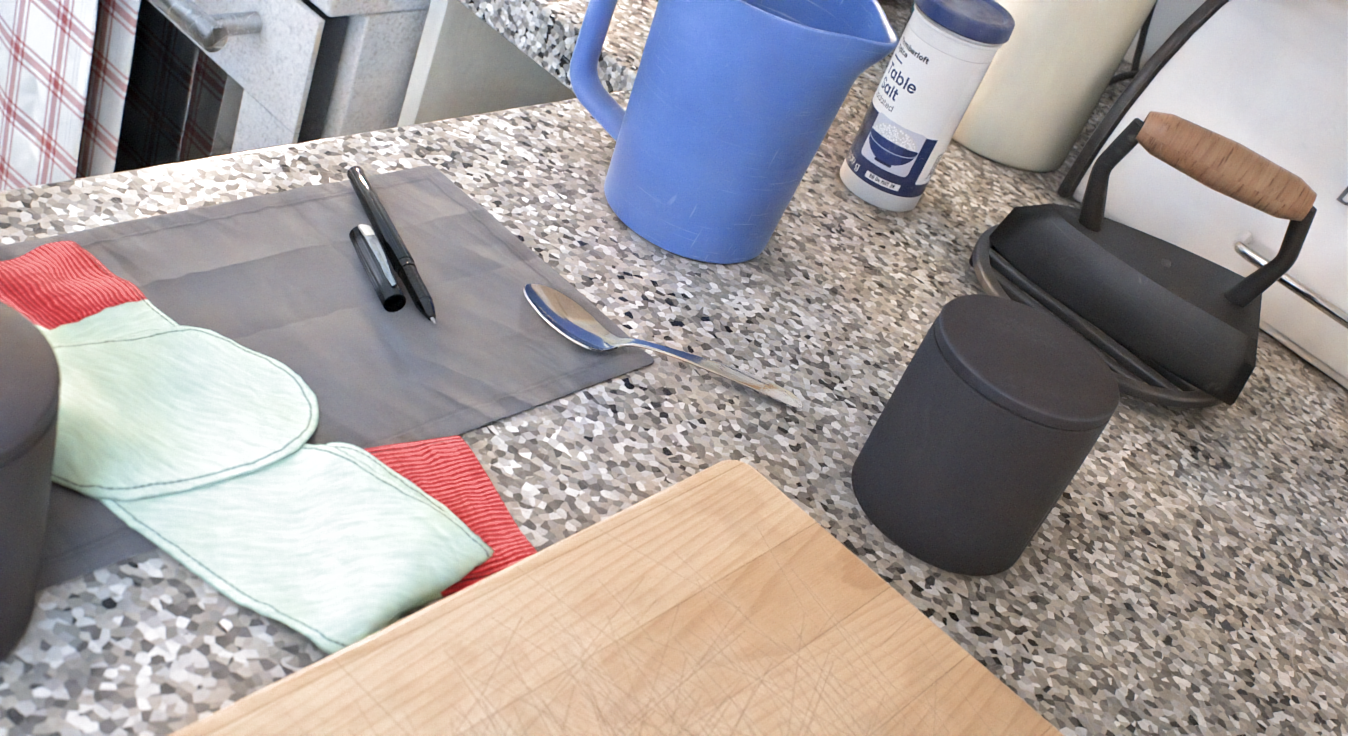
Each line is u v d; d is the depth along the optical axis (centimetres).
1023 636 65.3
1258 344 98.2
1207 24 103.0
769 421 71.6
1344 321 92.3
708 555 58.9
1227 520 79.1
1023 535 66.8
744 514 61.7
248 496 55.4
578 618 53.7
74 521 51.9
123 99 125.2
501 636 51.7
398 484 58.1
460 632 51.2
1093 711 63.0
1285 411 91.8
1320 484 85.9
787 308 80.7
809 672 55.6
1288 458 87.0
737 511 61.7
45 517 45.5
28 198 65.5
